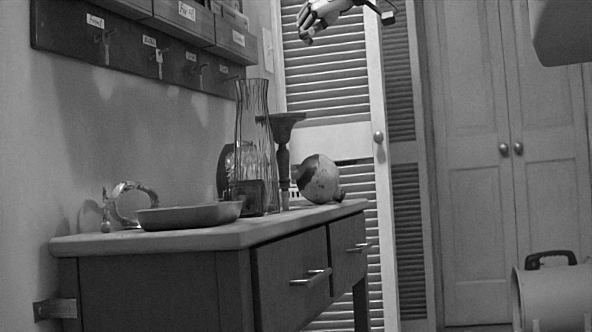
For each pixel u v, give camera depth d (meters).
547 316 2.840
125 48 1.096
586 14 0.845
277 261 0.881
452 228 3.845
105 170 1.033
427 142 3.883
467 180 3.820
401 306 3.263
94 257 0.845
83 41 0.973
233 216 0.901
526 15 3.720
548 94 3.678
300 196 1.453
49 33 0.890
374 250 1.975
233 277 0.779
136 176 1.127
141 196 1.139
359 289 1.526
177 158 1.287
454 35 3.852
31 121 0.858
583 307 2.807
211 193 1.436
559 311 2.828
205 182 1.409
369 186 1.981
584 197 3.605
